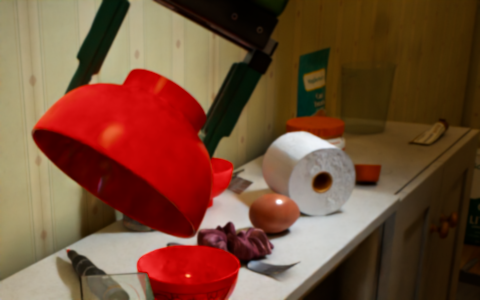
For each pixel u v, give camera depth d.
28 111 1.092
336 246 1.147
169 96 0.475
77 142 0.539
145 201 0.550
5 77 1.042
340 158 1.238
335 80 2.014
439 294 1.860
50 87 1.120
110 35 0.505
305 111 1.679
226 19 0.491
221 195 1.392
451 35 2.860
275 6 0.488
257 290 1.020
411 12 2.419
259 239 1.118
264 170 1.335
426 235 1.600
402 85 2.493
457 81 3.072
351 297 1.384
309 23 1.810
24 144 1.099
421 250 1.616
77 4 1.132
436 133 1.748
